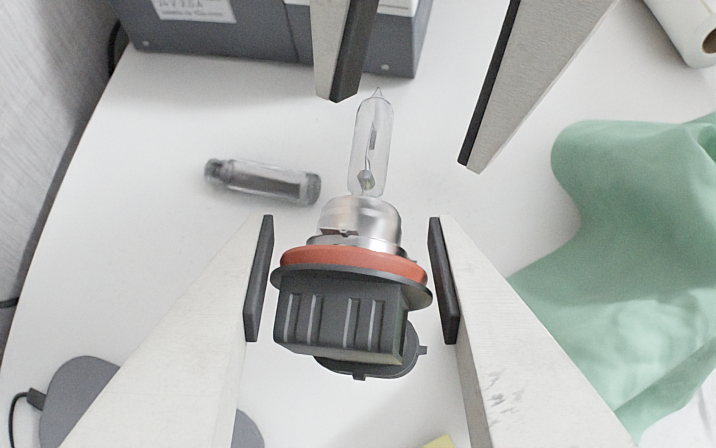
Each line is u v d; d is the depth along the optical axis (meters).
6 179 0.388
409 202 0.381
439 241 0.120
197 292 0.103
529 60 0.086
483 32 0.428
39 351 0.362
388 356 0.109
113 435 0.074
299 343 0.110
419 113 0.405
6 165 0.384
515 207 0.373
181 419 0.078
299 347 0.113
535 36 0.084
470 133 0.098
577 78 0.407
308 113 0.412
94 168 0.412
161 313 0.366
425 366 0.341
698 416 0.311
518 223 0.369
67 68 0.432
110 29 0.477
